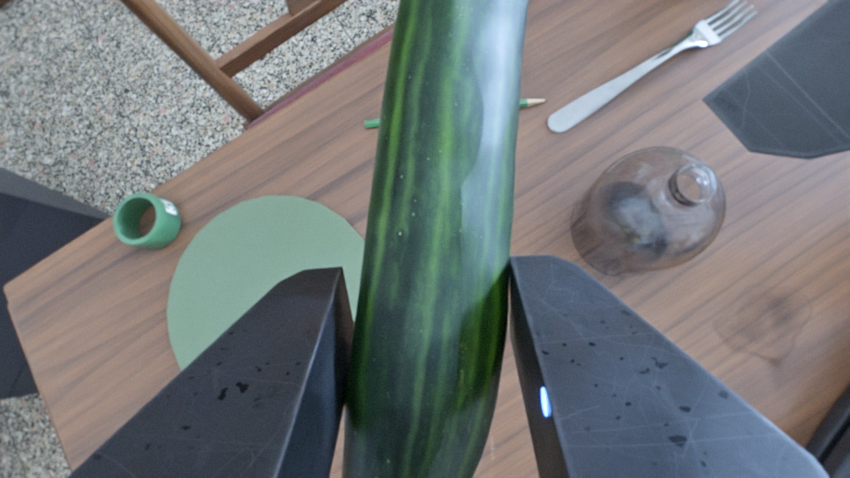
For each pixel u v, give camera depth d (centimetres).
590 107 39.3
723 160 37.7
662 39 40.1
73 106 135.2
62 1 142.8
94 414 39.7
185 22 136.1
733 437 6.6
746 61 38.9
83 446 39.3
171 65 133.9
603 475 6.3
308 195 41.1
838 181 36.4
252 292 39.7
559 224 38.2
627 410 7.2
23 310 42.2
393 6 129.3
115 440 7.5
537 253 38.0
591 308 9.5
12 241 86.9
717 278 36.1
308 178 41.4
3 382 95.3
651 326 8.9
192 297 40.2
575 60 40.6
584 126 39.5
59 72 138.0
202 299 40.1
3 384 95.4
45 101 136.7
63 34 140.4
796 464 6.2
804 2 39.3
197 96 131.1
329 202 40.7
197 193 42.3
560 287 10.2
